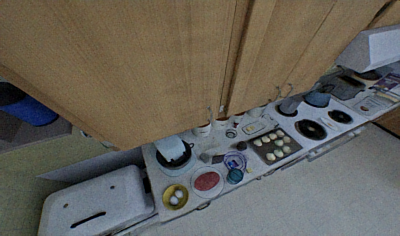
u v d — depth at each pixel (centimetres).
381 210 152.9
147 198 95.9
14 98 44.2
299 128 118.3
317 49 53.9
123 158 123.5
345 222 145.3
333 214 149.8
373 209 153.4
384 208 154.2
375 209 153.4
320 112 133.0
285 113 129.8
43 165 89.9
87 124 37.8
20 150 74.1
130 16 23.7
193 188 85.3
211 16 29.0
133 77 32.6
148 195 100.5
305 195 161.5
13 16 18.8
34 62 23.4
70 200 83.8
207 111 57.0
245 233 138.1
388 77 145.7
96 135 45.1
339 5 40.8
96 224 77.0
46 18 20.1
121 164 130.5
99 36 24.2
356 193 163.8
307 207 153.7
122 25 24.2
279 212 150.2
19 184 84.6
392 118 206.9
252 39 37.8
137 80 33.6
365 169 183.2
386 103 115.4
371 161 190.8
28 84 27.1
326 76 157.8
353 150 201.6
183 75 37.9
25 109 47.3
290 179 173.2
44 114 52.3
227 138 111.8
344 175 177.5
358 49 61.4
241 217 146.7
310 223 144.3
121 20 23.7
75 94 30.3
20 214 79.0
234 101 59.4
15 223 75.3
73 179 117.5
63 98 29.9
